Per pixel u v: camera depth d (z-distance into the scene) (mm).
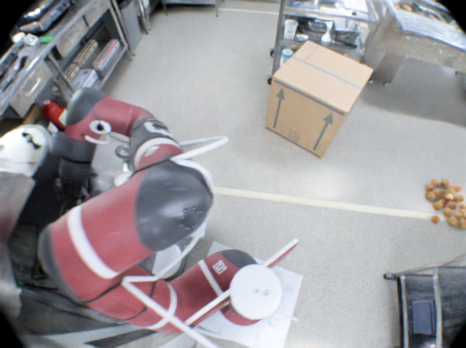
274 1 3448
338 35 2131
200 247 1756
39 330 360
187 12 3339
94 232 255
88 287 270
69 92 2116
